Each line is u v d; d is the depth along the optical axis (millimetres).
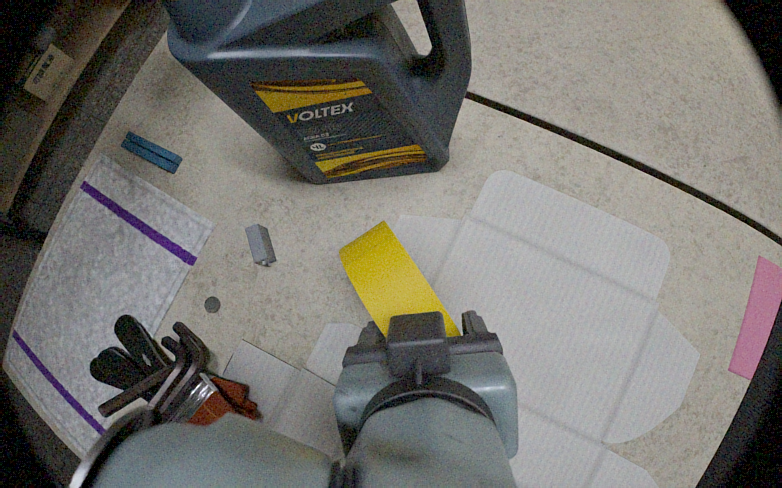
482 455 127
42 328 441
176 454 81
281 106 266
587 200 390
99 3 1397
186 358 364
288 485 86
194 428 97
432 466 111
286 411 385
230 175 448
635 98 404
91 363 402
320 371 389
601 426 345
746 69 393
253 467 86
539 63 426
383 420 146
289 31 204
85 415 411
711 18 411
